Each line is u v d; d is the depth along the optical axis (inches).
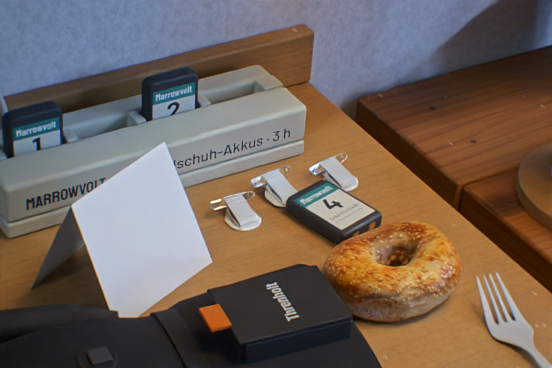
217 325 36.19
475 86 53.41
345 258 40.19
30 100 44.48
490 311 40.14
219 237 42.63
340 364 36.49
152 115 44.34
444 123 51.25
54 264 40.56
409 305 39.46
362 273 39.59
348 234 42.35
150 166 39.96
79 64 45.59
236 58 47.72
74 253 41.67
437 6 52.38
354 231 42.50
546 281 45.67
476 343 39.41
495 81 53.78
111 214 38.75
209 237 42.61
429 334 39.61
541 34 56.09
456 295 41.03
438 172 49.13
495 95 52.97
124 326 37.04
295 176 45.37
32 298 39.96
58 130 42.78
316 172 45.02
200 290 40.62
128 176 39.29
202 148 43.97
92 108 44.58
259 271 41.44
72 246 40.89
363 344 37.04
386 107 51.91
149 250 39.82
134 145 43.06
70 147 42.80
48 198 41.90
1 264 41.09
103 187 38.55
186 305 38.10
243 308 36.84
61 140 43.05
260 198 44.32
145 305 39.73
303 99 49.07
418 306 39.63
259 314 36.68
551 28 56.20
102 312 37.74
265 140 45.15
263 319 36.53
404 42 52.48
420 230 41.13
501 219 46.92
